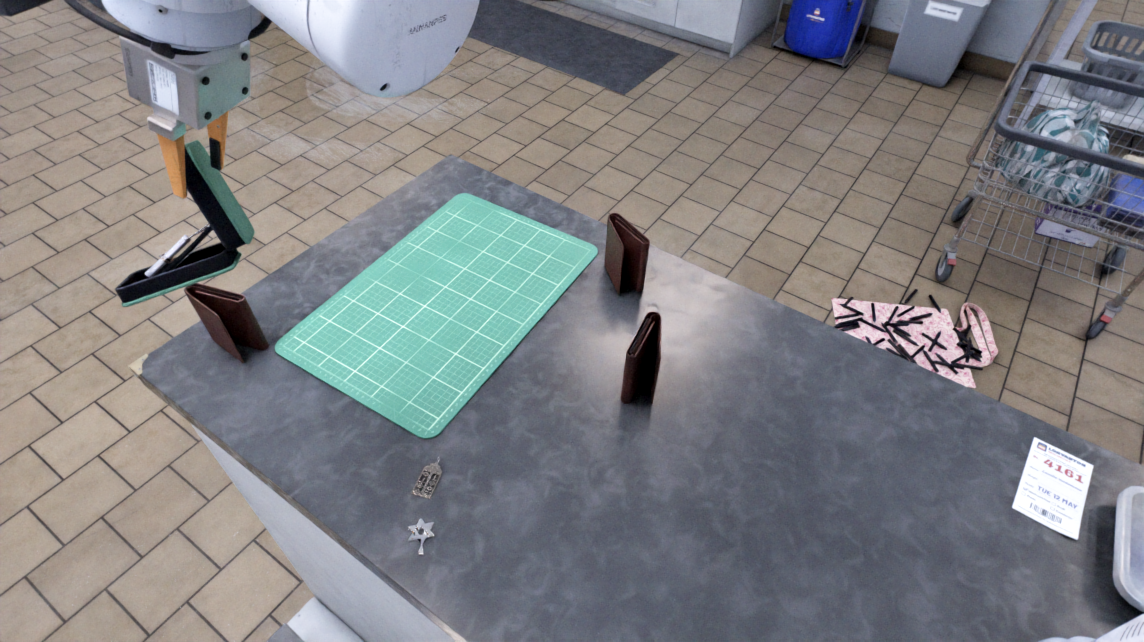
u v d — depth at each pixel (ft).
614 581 2.417
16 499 6.340
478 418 2.891
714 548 2.510
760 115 11.434
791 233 9.266
